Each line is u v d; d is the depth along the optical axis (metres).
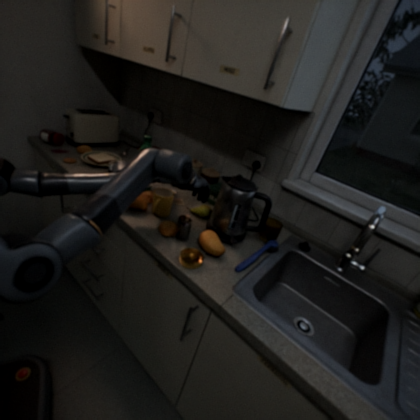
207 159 1.320
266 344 0.595
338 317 0.929
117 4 1.030
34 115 1.367
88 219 0.425
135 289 1.020
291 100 0.739
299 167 1.058
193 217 1.016
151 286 0.926
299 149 0.999
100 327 1.423
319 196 0.981
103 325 1.437
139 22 0.976
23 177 0.666
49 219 1.549
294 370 0.557
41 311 1.424
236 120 1.146
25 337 1.287
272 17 0.659
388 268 0.900
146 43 0.981
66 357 1.252
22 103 1.300
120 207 0.493
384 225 0.877
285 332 0.632
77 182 0.722
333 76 0.862
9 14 1.108
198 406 0.931
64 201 1.292
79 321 1.425
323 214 1.000
